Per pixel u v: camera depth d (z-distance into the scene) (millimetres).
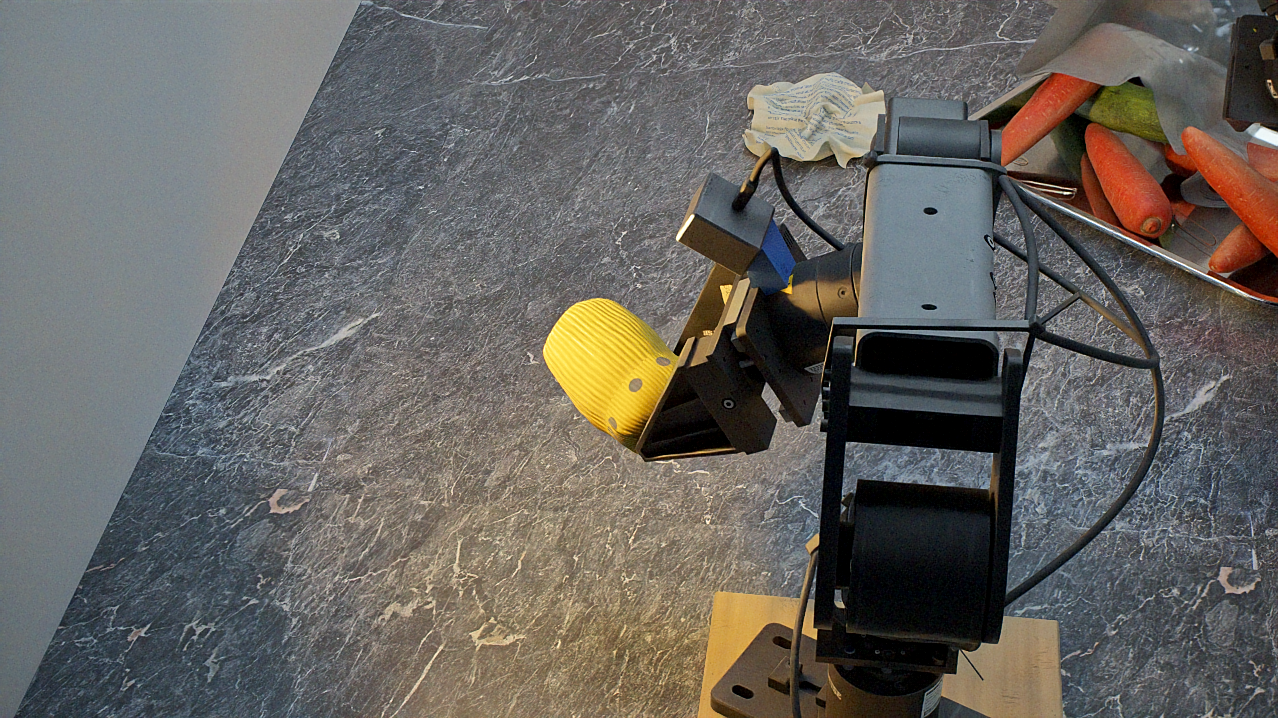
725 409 1129
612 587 1312
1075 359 1494
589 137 1734
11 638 1215
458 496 1381
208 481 1394
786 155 1693
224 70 1534
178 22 1426
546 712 1229
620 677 1251
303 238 1620
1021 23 1884
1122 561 1328
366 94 1791
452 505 1374
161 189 1416
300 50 1732
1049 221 998
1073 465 1402
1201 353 1499
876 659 1136
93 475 1328
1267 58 1369
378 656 1266
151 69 1379
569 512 1368
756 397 1144
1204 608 1295
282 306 1550
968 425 859
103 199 1310
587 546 1342
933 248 949
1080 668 1255
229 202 1570
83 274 1286
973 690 1223
